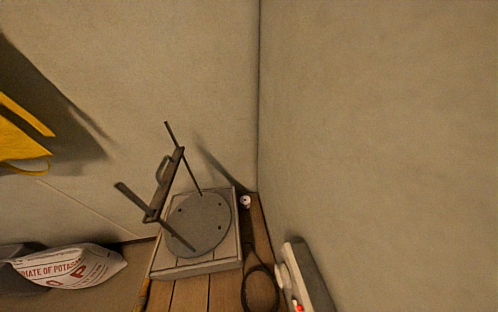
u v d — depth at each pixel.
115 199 0.811
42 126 0.382
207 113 0.540
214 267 0.510
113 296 0.992
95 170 0.649
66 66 0.391
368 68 0.113
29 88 0.412
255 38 0.408
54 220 0.864
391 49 0.096
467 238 0.074
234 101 0.524
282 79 0.284
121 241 1.200
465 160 0.071
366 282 0.143
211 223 0.578
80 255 0.844
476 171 0.068
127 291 1.008
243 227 0.730
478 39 0.063
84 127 0.510
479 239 0.070
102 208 0.851
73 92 0.434
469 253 0.074
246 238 0.687
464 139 0.071
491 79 0.061
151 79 0.440
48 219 0.849
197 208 0.637
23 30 0.336
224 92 0.497
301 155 0.247
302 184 0.258
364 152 0.126
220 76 0.461
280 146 0.351
